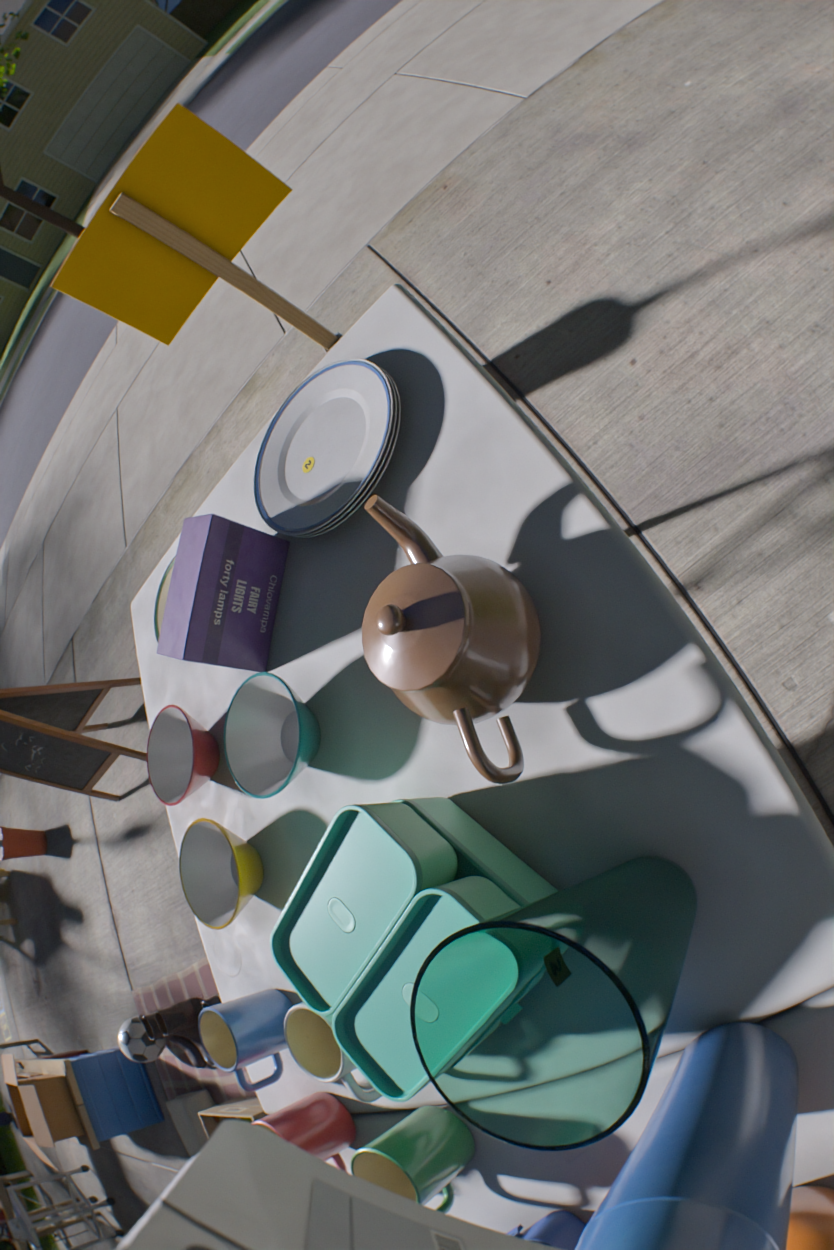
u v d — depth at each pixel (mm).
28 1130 1542
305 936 401
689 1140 179
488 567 410
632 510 1164
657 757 377
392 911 356
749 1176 142
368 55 2684
